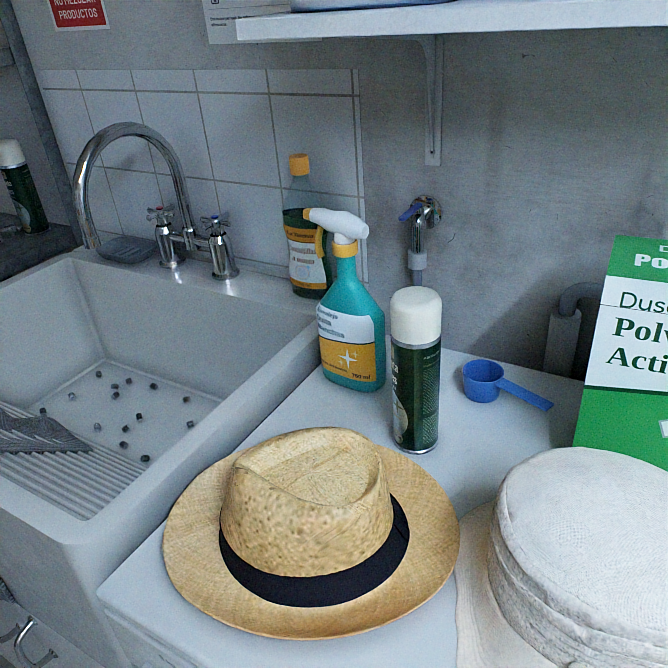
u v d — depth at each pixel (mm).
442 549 573
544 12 423
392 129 820
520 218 789
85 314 1308
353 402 790
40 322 1216
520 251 812
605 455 495
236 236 1087
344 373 803
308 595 534
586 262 772
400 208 877
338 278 744
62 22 1044
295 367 852
